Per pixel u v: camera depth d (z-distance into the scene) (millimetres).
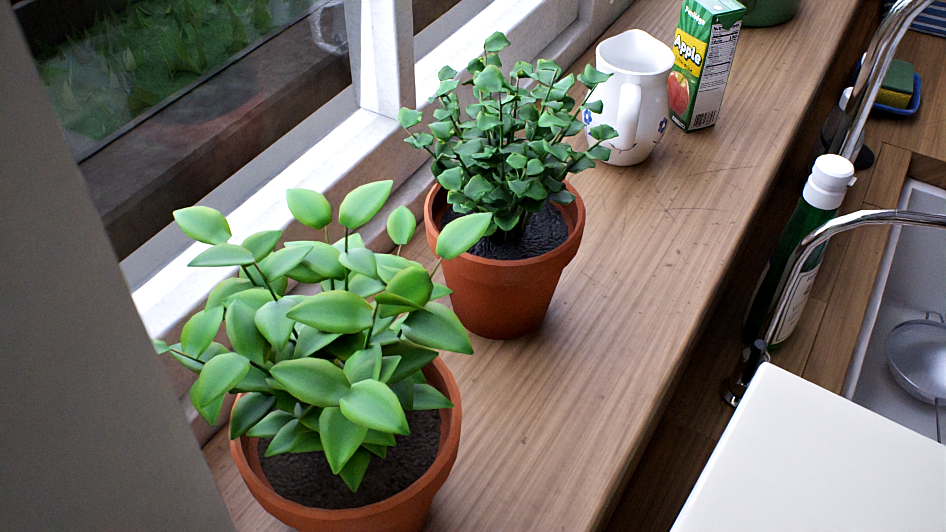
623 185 661
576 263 594
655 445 705
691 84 684
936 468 457
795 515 435
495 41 448
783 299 643
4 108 80
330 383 290
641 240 612
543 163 449
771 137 713
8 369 91
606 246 607
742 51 823
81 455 107
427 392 378
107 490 114
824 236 590
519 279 473
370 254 312
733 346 788
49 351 96
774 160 688
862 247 893
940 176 1029
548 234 508
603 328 548
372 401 270
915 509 438
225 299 335
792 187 970
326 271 323
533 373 520
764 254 883
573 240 479
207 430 479
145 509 124
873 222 573
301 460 384
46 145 86
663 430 716
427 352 347
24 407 95
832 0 913
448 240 324
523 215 502
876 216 571
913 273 1116
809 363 773
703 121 711
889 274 1138
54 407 99
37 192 87
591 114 653
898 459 461
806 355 780
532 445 480
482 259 465
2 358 89
